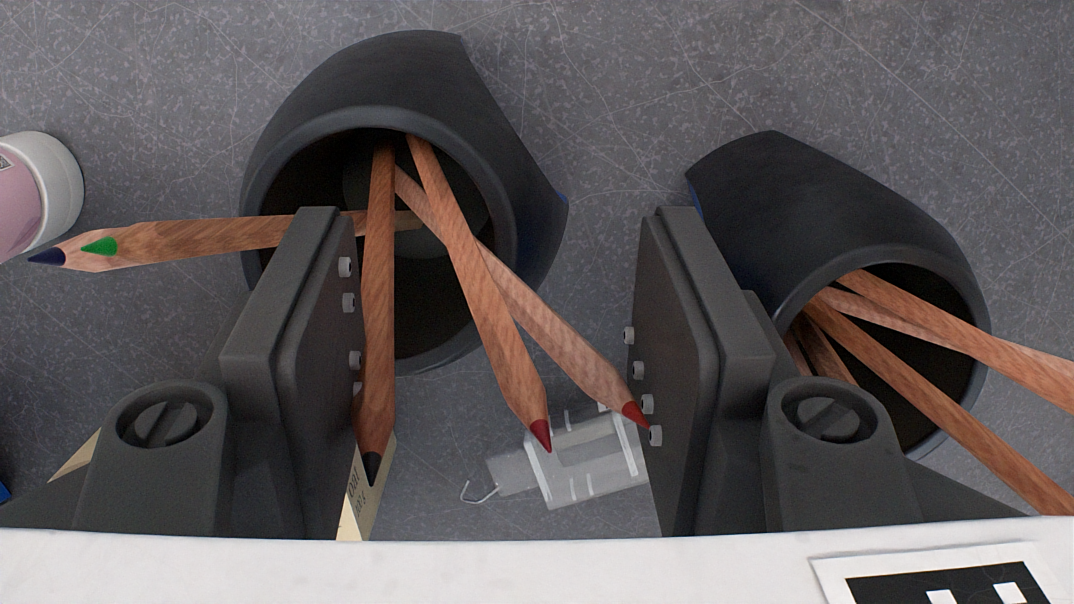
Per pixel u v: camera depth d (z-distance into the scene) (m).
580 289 0.243
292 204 0.180
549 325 0.124
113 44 0.215
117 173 0.229
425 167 0.185
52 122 0.223
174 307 0.244
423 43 0.184
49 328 0.246
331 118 0.149
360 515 0.207
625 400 0.105
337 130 0.150
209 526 0.057
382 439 0.099
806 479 0.063
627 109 0.224
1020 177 0.231
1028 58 0.218
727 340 0.077
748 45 0.218
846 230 0.165
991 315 0.247
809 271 0.162
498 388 0.254
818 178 0.184
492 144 0.158
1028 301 0.245
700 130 0.226
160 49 0.216
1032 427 0.262
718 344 0.078
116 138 0.225
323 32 0.216
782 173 0.191
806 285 0.162
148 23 0.214
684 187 0.232
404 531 0.273
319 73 0.174
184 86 0.220
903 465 0.064
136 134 0.225
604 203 0.234
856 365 0.215
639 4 0.214
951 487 0.070
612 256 0.239
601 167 0.230
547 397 0.255
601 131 0.226
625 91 0.222
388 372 0.112
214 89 0.221
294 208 0.182
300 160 0.167
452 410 0.257
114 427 0.067
